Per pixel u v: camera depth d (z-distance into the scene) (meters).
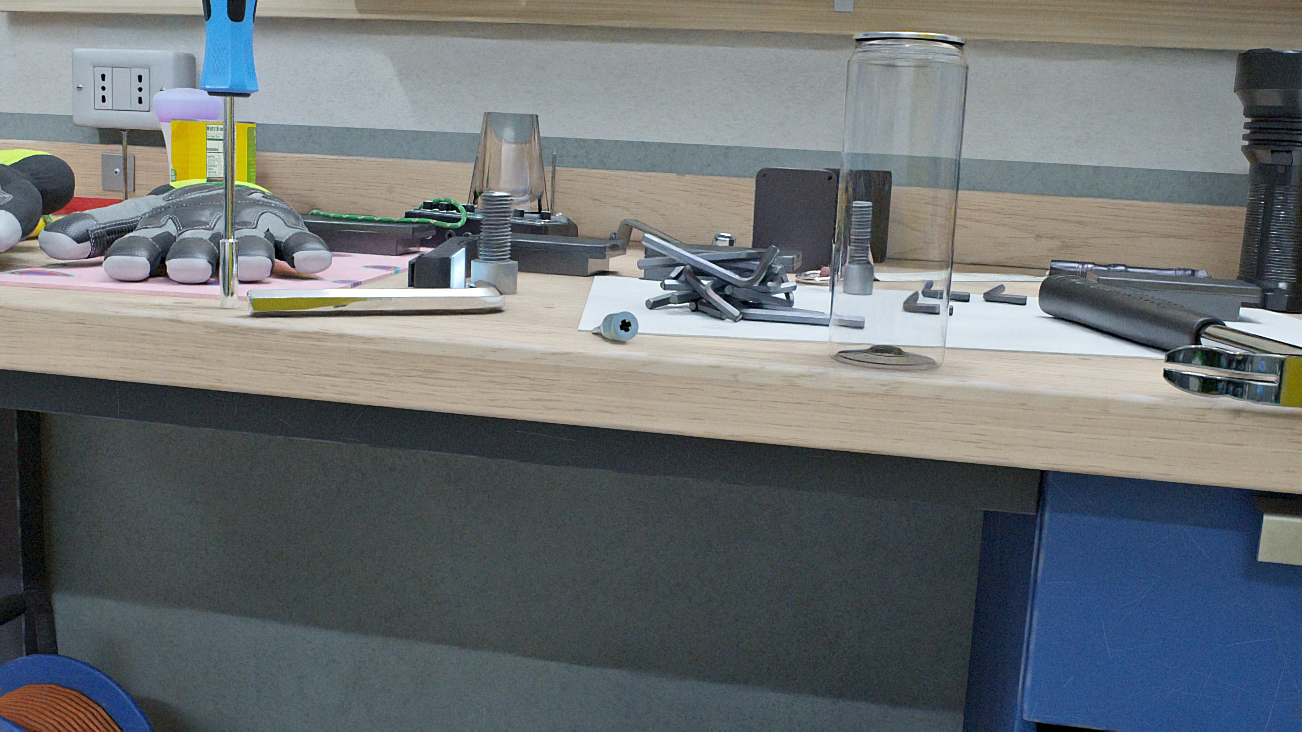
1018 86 1.264
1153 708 0.689
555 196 1.359
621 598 1.431
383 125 1.408
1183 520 0.671
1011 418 0.623
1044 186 1.272
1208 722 0.684
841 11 1.253
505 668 1.473
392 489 1.469
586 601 1.440
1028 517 0.759
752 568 1.394
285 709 1.543
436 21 1.352
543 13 1.318
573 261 0.994
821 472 0.718
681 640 1.423
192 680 1.565
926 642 1.366
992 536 1.118
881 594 1.368
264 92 1.432
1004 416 0.624
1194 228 1.231
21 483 1.505
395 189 1.395
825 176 1.083
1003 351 0.721
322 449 1.481
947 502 0.706
